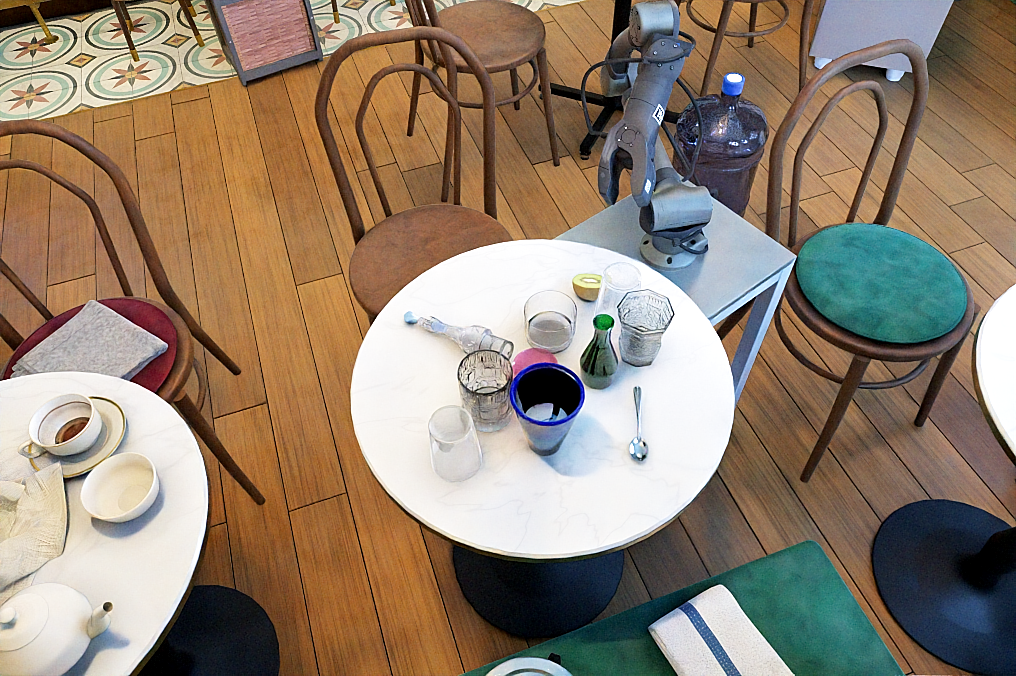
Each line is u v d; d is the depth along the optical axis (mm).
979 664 1538
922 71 1498
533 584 1648
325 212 2488
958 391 1970
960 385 1982
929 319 1516
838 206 2424
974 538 1682
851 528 1745
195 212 2508
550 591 1643
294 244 2396
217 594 1680
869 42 2677
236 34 2818
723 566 1699
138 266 2358
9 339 1590
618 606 1651
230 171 2637
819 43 2744
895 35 2626
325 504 1827
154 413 1126
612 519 996
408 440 1082
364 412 1114
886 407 1946
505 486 1031
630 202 1456
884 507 1775
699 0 3261
